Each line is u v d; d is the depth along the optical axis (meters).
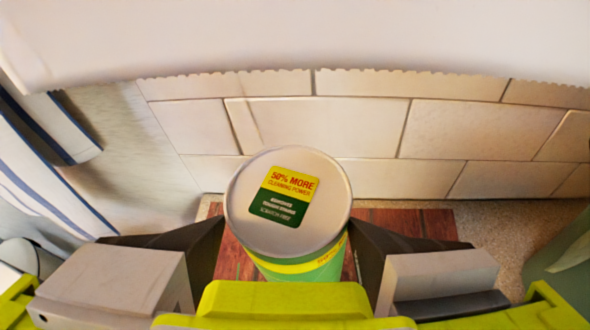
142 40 0.059
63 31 0.056
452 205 0.325
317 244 0.132
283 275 0.156
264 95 0.228
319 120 0.245
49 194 0.241
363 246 0.116
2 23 0.053
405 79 0.202
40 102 0.212
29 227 0.740
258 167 0.162
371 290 0.101
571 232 0.187
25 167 0.207
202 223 0.126
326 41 0.057
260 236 0.137
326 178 0.154
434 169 0.284
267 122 0.252
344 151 0.274
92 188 0.419
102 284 0.067
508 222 0.302
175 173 0.351
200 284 0.101
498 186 0.298
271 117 0.247
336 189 0.149
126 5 0.052
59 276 0.066
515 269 0.267
